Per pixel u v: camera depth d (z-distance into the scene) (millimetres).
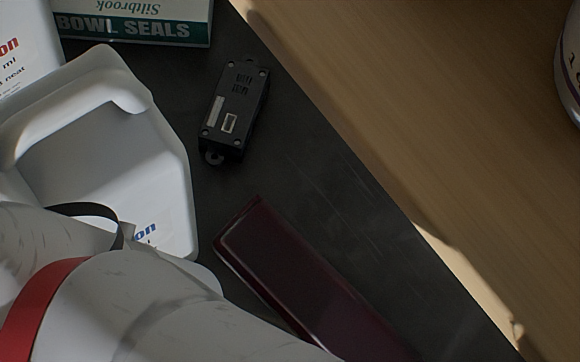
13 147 764
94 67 835
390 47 591
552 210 561
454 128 575
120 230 632
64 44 1073
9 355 545
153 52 1072
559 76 572
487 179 566
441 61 588
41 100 771
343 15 597
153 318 504
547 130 576
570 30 550
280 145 1042
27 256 586
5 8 886
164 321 500
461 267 556
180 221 898
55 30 958
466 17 598
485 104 581
